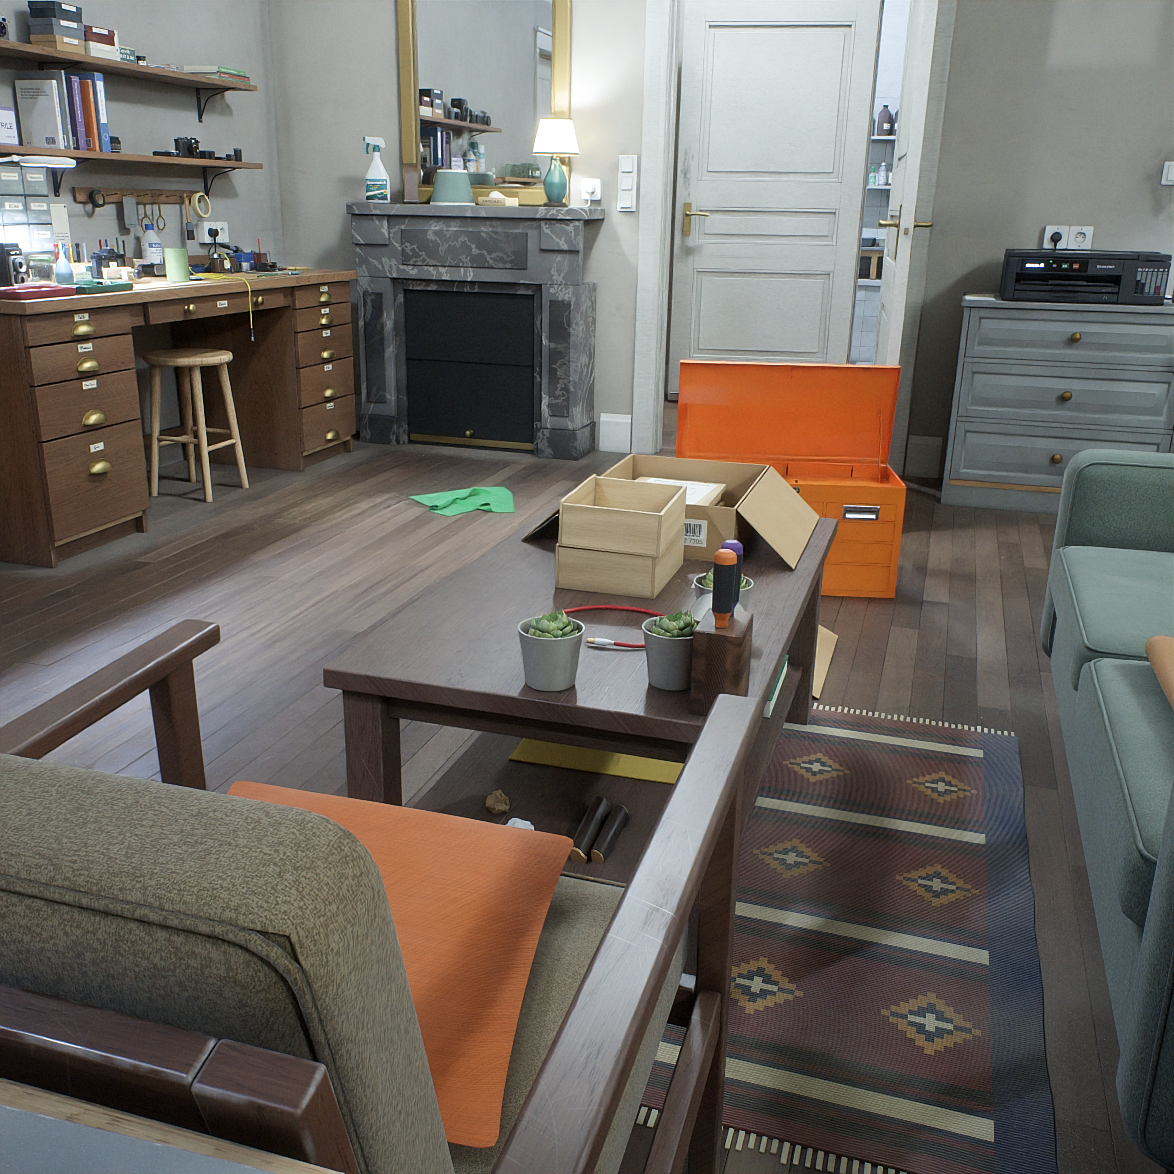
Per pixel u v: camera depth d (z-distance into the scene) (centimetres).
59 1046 42.3
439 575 348.7
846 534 330.8
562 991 105.9
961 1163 137.4
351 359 502.1
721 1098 125.6
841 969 171.3
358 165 526.2
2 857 44.9
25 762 49.3
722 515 209.5
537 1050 99.7
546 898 112.3
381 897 46.4
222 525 397.5
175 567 351.7
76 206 420.2
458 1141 88.1
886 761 235.8
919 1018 161.4
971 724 254.4
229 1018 43.8
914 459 487.3
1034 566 368.2
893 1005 163.9
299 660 282.8
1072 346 414.1
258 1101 39.8
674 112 489.7
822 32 597.2
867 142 618.8
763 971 170.5
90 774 48.3
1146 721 154.3
